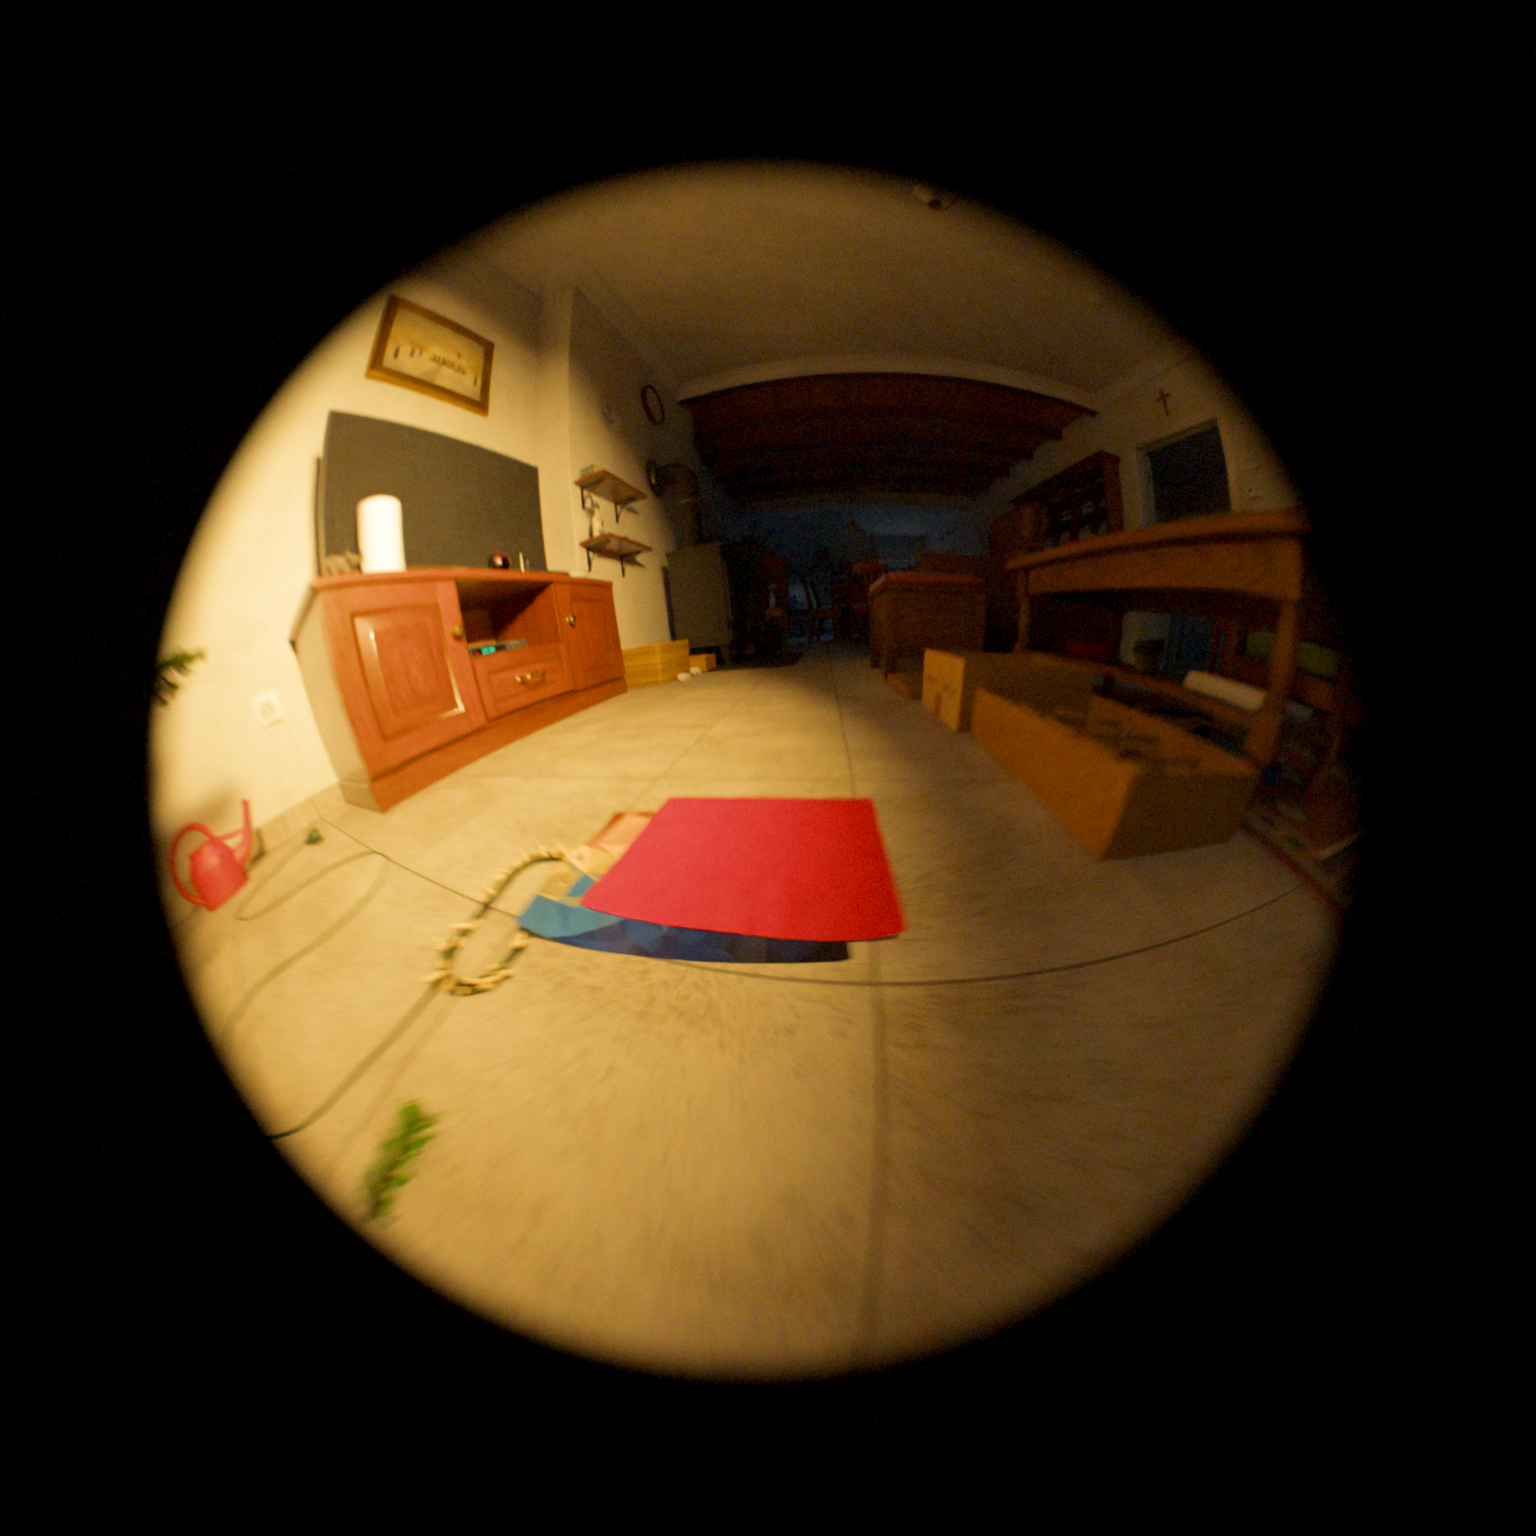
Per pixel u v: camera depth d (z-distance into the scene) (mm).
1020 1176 58
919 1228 53
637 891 278
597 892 273
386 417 333
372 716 430
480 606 947
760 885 277
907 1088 118
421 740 557
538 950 214
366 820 440
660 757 604
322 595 269
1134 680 440
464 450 570
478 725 724
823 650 2880
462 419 616
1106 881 204
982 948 188
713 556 1831
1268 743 142
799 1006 174
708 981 196
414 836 380
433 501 549
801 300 911
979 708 524
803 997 180
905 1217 59
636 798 455
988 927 202
